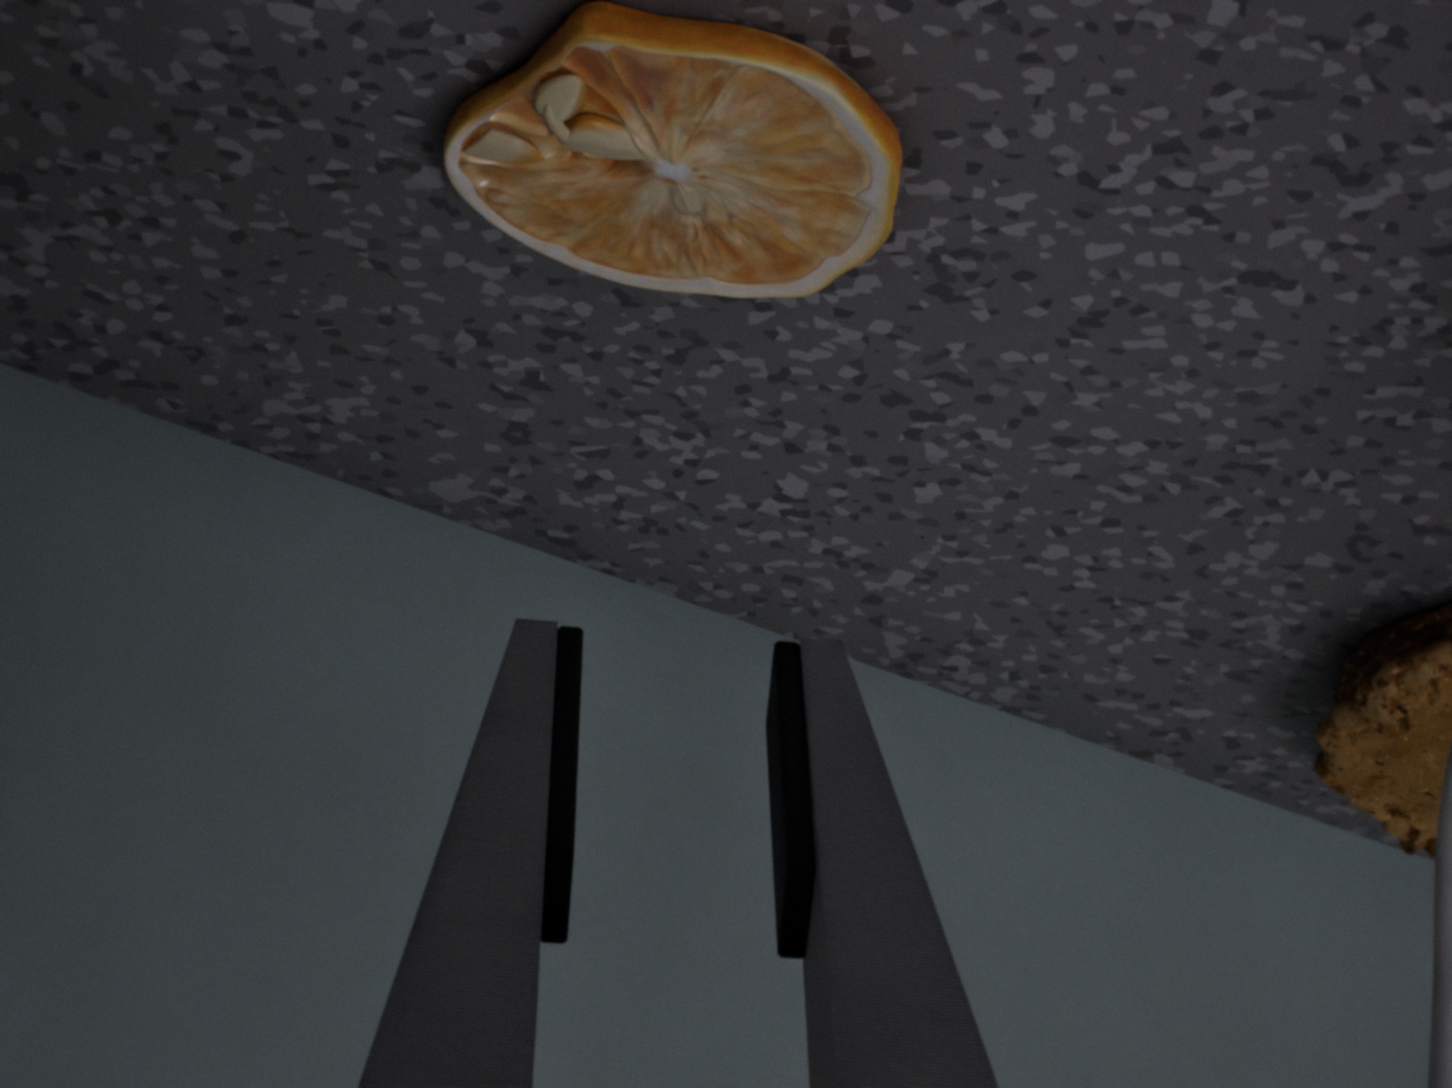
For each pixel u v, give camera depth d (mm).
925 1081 213
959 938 474
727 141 357
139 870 420
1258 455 408
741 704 470
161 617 433
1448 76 337
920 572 447
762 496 433
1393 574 431
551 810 242
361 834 436
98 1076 409
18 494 430
